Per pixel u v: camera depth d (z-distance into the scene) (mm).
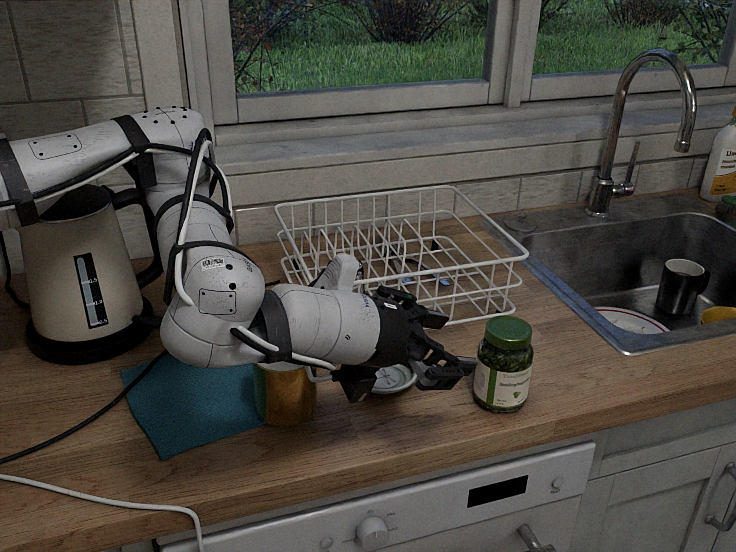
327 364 670
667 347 1040
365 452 835
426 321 824
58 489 767
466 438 860
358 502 861
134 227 1235
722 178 1512
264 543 837
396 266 1213
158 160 792
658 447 1069
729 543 1295
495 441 875
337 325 653
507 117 1486
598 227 1424
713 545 1281
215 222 670
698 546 1261
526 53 1456
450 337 1054
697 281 1402
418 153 1340
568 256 1430
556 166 1465
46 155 728
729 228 1427
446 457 859
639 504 1144
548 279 1212
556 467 954
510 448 891
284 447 839
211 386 937
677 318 1433
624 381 967
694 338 1058
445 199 1422
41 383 938
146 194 825
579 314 1115
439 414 898
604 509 1102
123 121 781
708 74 1666
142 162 773
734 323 1101
